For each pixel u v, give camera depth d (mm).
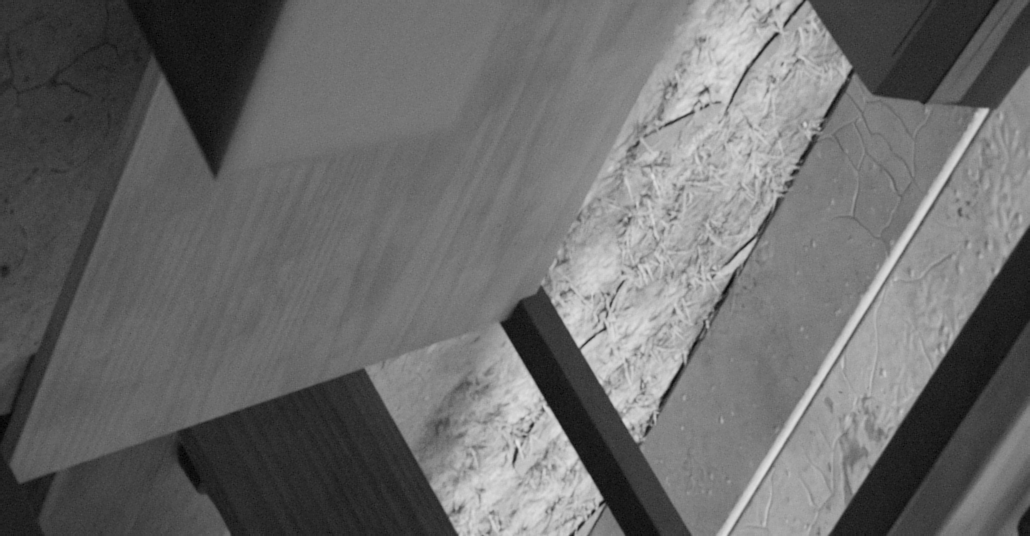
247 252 1926
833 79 3034
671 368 3295
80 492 2412
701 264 3131
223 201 1857
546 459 3205
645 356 3191
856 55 1567
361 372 2466
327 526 2333
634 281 3038
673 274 3094
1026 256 1203
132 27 2060
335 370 2145
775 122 3005
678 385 3311
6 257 2155
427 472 3007
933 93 1620
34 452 1912
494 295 2251
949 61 1606
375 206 2008
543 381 2283
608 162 2785
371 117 50
